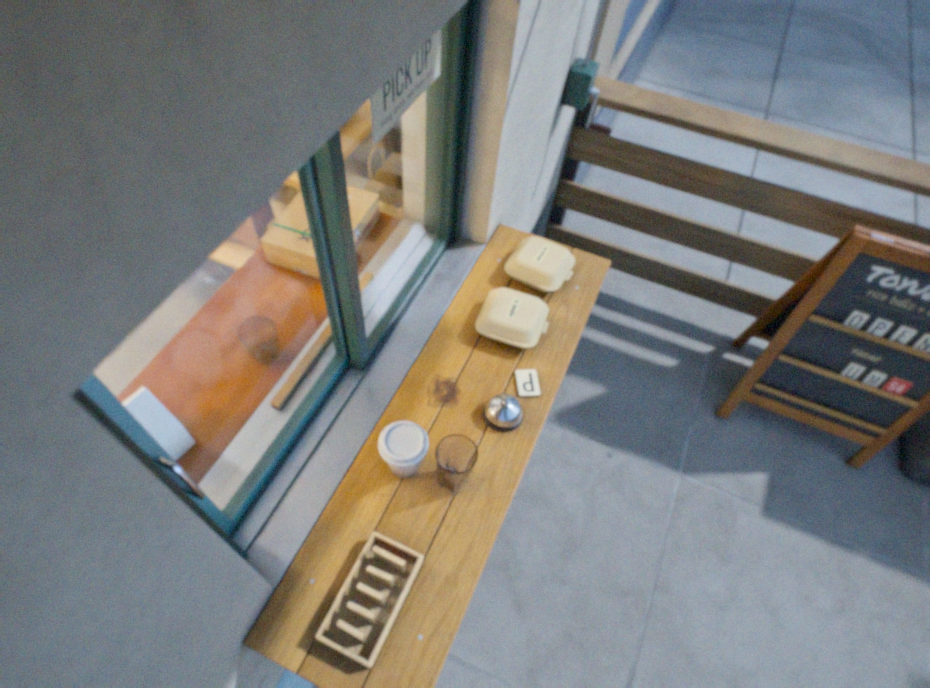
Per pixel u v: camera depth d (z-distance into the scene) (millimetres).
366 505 1123
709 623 1897
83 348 417
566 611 1903
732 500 2150
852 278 1811
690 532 2073
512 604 1909
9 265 341
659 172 2187
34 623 482
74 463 453
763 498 2159
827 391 2093
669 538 2058
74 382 421
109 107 362
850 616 1926
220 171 478
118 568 563
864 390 2031
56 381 406
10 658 471
